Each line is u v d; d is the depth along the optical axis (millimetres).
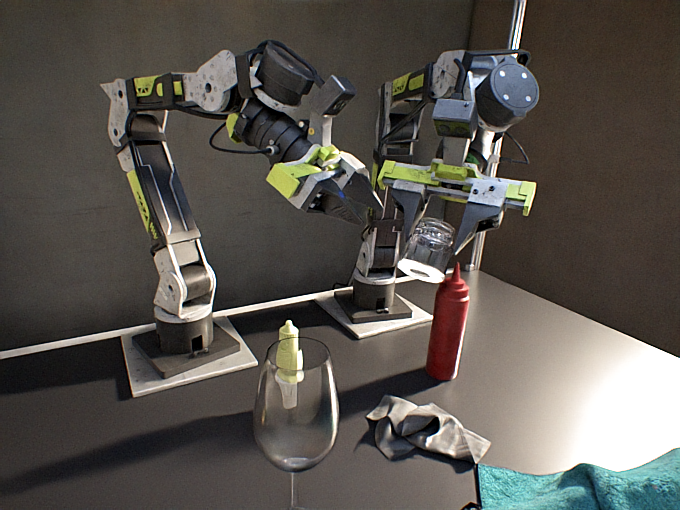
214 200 2407
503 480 544
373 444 594
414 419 607
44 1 1786
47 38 1828
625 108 2159
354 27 2503
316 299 1005
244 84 491
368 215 872
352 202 2885
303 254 2818
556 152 2499
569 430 645
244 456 561
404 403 652
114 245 2218
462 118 444
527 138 2649
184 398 662
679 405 719
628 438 636
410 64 2774
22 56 1806
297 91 485
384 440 594
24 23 1777
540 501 483
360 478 539
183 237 699
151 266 2346
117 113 665
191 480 522
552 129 2503
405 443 598
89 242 2155
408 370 768
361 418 643
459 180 509
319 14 2376
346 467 554
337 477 538
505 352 846
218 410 641
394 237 887
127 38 1969
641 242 2172
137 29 1977
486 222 508
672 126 1999
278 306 979
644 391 750
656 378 791
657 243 2111
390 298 947
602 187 2302
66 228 2085
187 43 2097
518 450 600
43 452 549
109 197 2136
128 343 782
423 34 2752
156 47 2037
